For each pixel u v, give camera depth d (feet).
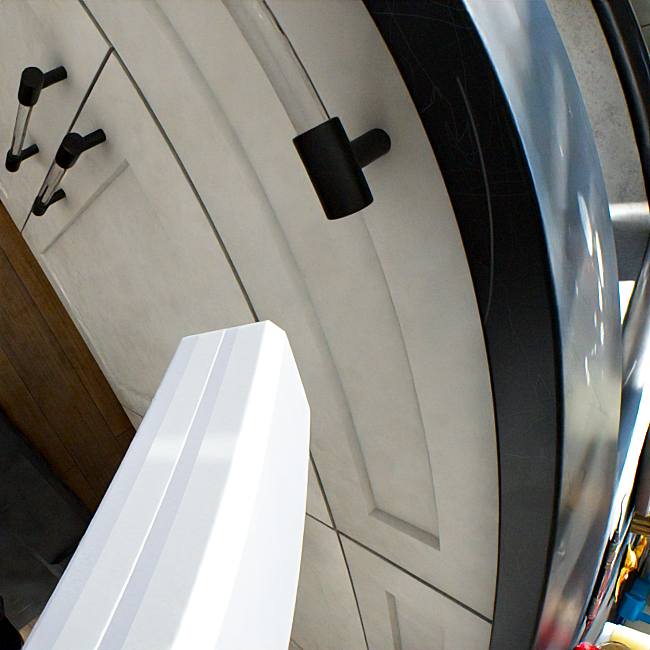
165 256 1.205
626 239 0.703
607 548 0.489
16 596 2.861
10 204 2.504
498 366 0.361
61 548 2.798
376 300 0.604
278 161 0.630
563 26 0.603
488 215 0.296
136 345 1.973
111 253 1.577
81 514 2.815
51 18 0.878
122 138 0.977
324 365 0.796
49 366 3.250
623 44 0.443
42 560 2.806
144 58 0.720
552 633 0.442
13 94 1.453
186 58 0.644
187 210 0.926
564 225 0.260
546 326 0.284
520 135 0.229
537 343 0.301
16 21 1.067
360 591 1.108
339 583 1.229
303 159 0.422
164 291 1.353
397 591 0.901
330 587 1.316
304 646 2.128
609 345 0.330
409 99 0.356
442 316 0.476
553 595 0.390
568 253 0.266
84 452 3.409
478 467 0.517
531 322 0.299
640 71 0.436
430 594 0.764
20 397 3.236
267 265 0.790
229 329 0.179
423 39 0.254
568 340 0.281
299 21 0.412
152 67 0.719
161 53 0.672
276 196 0.685
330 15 0.370
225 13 0.518
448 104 0.273
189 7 0.566
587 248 0.281
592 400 0.324
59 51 0.954
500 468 0.408
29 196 2.030
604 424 0.355
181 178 0.870
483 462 0.504
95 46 0.818
